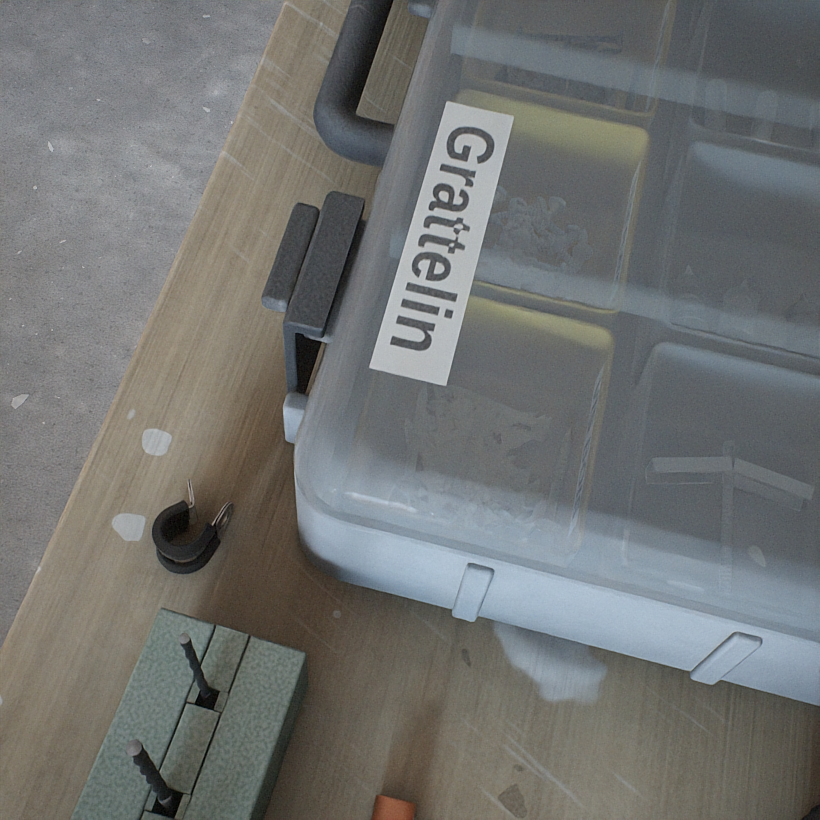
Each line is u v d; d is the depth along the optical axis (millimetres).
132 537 361
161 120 1554
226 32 1639
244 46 1629
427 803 329
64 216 1467
